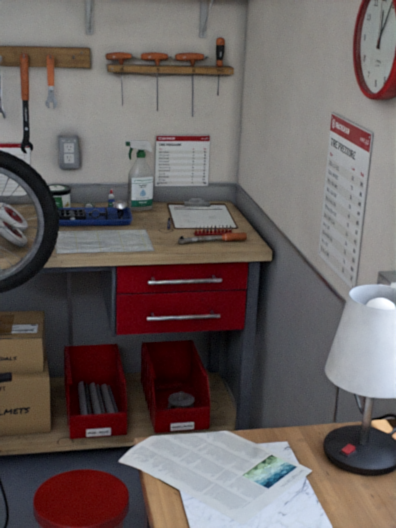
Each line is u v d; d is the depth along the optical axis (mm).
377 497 1431
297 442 1586
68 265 2533
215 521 1346
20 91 2909
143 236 2736
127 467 3021
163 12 2916
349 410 2078
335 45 2106
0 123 2933
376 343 1406
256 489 1432
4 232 2504
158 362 3241
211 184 3169
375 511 1393
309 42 2304
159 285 2640
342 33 2056
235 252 2632
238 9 2965
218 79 2999
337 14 2086
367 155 1912
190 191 3164
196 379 3164
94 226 2819
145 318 2670
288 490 1434
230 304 2715
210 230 2784
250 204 2988
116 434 2886
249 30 2939
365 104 1926
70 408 3045
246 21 2977
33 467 2995
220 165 3154
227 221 2930
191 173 3137
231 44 3003
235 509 1377
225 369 3467
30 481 2914
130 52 2940
